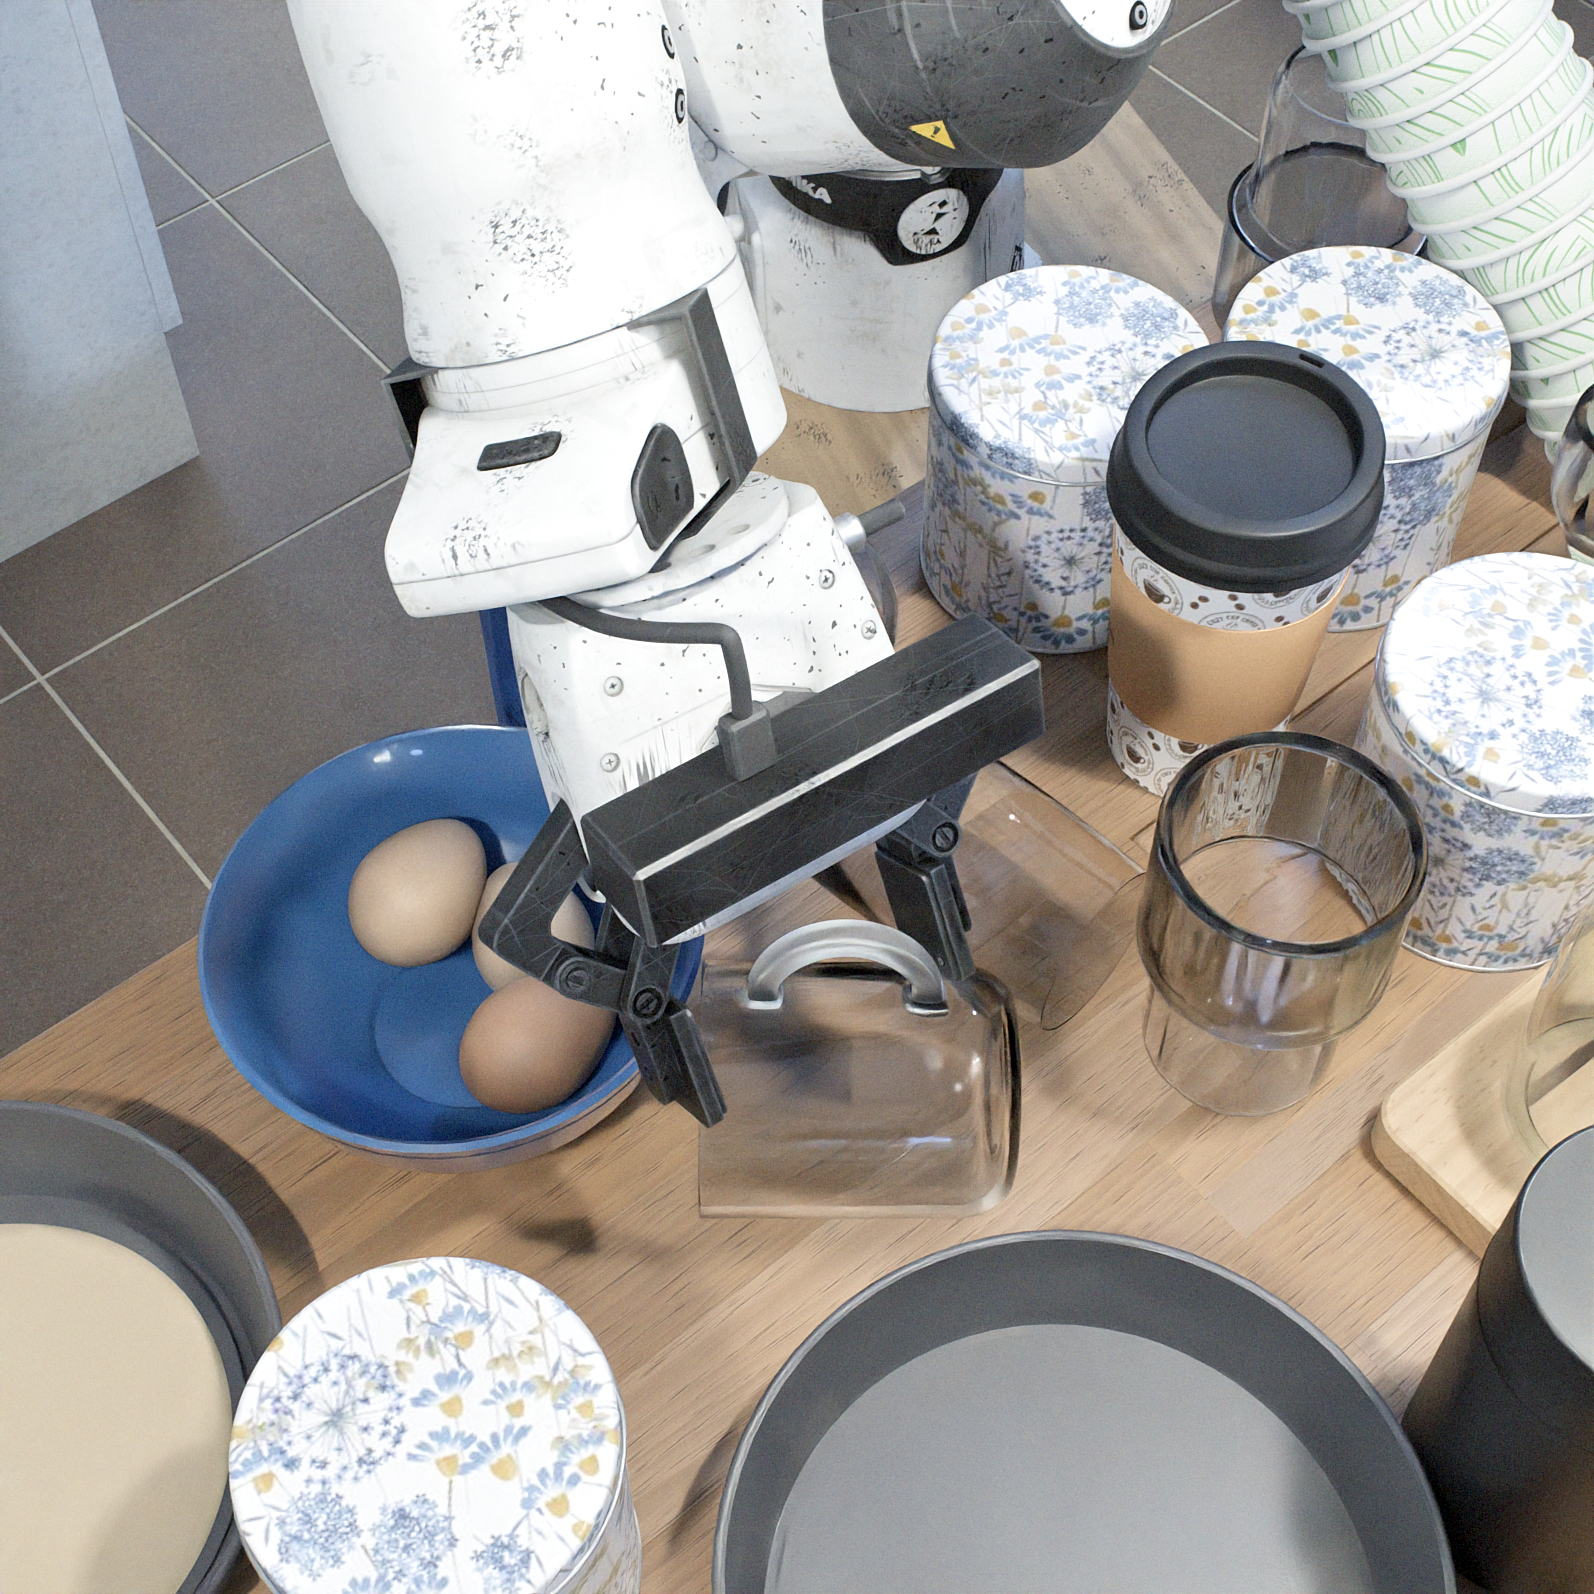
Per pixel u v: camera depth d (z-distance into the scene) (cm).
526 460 55.9
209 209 243.4
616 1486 60.9
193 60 257.9
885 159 59.8
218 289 236.3
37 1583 68.3
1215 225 128.4
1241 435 75.0
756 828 58.2
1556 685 74.8
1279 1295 73.7
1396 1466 67.1
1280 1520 69.2
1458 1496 65.9
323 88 55.9
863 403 119.8
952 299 116.9
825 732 59.9
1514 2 80.9
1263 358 75.9
